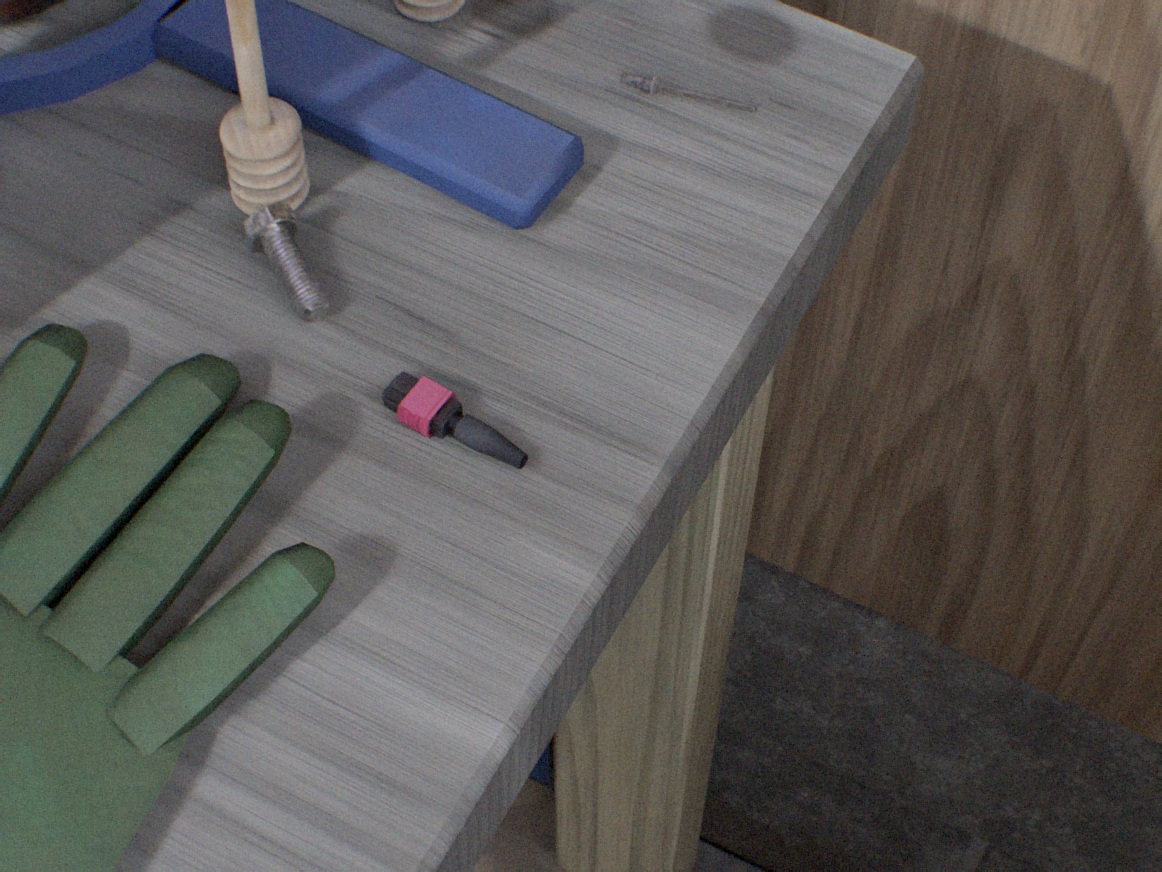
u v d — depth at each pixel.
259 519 0.446
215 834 0.407
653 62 0.524
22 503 0.444
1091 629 0.911
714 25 0.532
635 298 0.483
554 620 0.437
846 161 0.510
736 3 0.537
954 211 0.730
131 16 0.508
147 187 0.494
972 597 0.938
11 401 0.442
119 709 0.406
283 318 0.475
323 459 0.455
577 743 0.856
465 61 0.521
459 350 0.472
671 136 0.511
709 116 0.515
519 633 0.435
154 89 0.511
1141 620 0.886
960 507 0.883
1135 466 0.799
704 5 0.536
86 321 0.471
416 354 0.471
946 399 0.825
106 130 0.503
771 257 0.492
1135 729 0.963
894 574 0.955
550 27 0.529
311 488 0.451
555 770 0.899
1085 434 0.799
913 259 0.763
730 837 1.323
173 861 0.403
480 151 0.489
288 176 0.480
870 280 0.786
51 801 0.395
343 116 0.494
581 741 0.852
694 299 0.484
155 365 0.466
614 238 0.492
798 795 1.217
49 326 0.457
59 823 0.394
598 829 0.929
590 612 0.442
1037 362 0.777
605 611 0.455
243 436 0.435
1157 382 0.751
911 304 0.786
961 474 0.863
